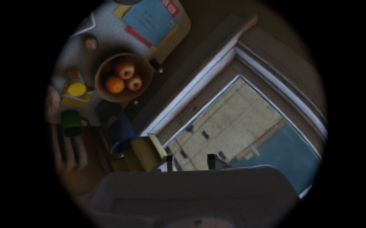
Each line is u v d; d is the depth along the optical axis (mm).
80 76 371
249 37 462
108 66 452
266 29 453
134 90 573
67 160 493
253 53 459
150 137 547
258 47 445
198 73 513
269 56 423
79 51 351
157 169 152
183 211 79
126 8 340
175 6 423
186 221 75
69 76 347
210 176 127
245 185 112
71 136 476
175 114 673
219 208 94
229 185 114
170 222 76
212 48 529
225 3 539
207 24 570
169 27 477
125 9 341
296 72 383
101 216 75
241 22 482
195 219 74
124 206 97
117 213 87
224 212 82
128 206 97
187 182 120
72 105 474
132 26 393
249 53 477
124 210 93
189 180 123
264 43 436
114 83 446
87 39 322
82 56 369
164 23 452
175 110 637
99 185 111
